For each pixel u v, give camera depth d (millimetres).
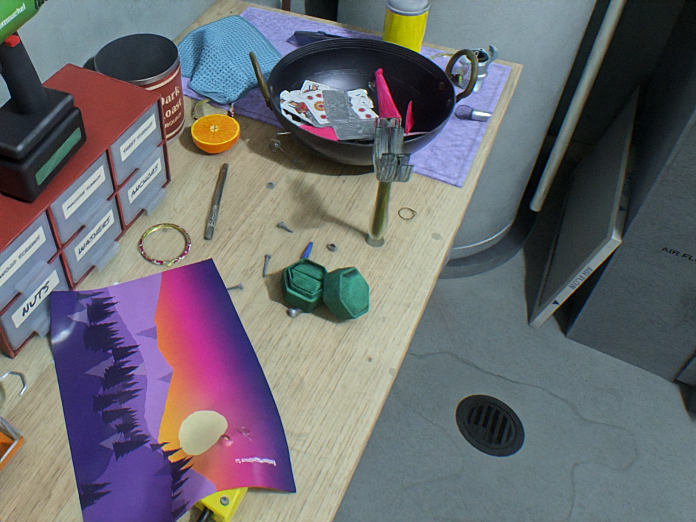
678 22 1497
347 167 870
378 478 1338
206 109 1012
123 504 574
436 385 1477
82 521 568
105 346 705
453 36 1301
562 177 1912
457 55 841
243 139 944
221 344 687
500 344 1531
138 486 584
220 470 554
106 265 795
